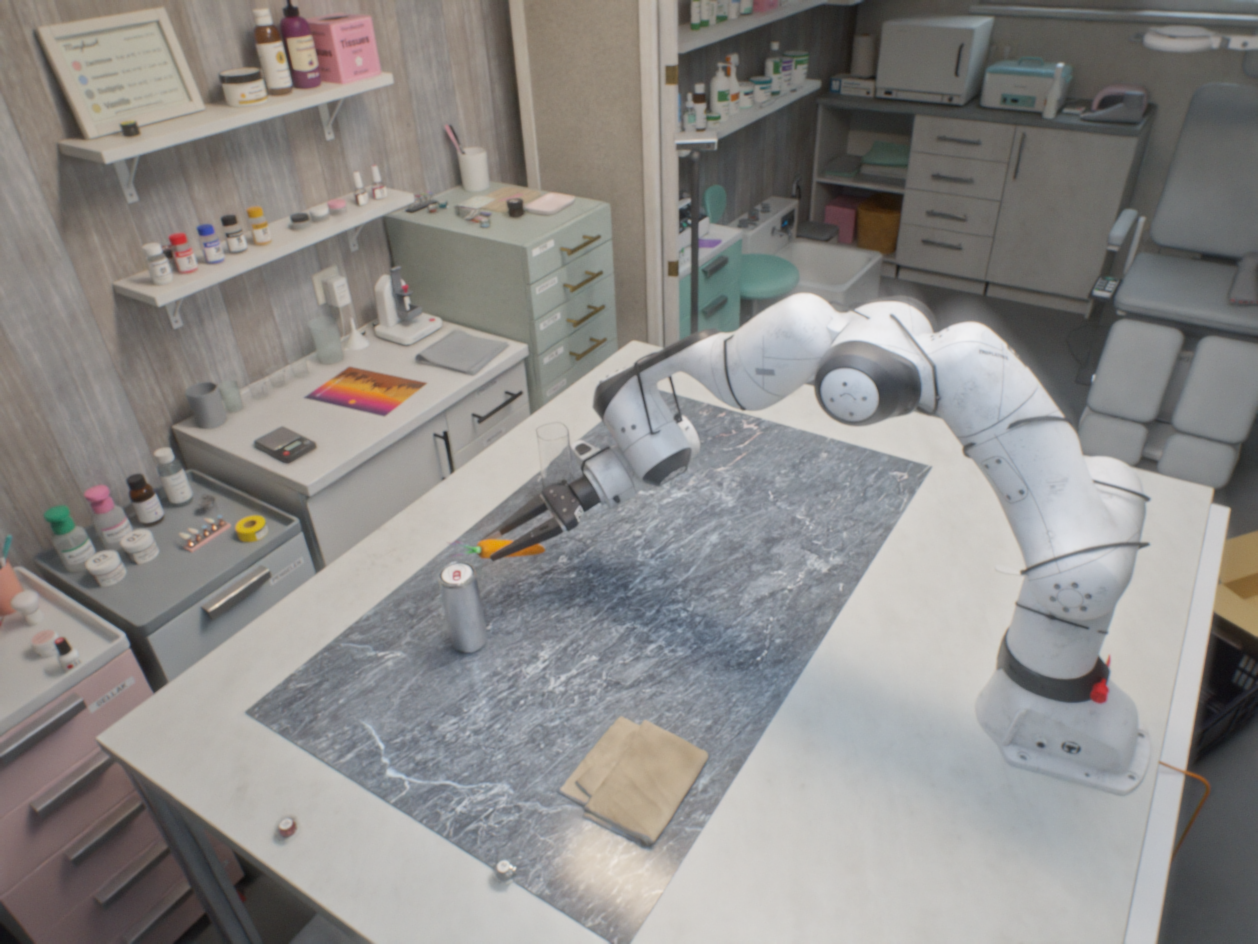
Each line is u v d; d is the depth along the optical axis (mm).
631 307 2724
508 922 1061
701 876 1099
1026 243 4271
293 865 1131
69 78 1643
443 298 2415
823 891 1077
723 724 1282
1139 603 1454
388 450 2022
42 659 1598
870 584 1514
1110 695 1184
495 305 2317
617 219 2588
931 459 1808
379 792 1211
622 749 1245
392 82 2109
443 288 2395
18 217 1671
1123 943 1020
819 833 1140
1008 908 1052
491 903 1080
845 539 1609
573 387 2103
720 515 1679
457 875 1112
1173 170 3388
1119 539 1001
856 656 1383
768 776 1212
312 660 1415
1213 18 3791
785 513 1677
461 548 1628
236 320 2117
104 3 1687
